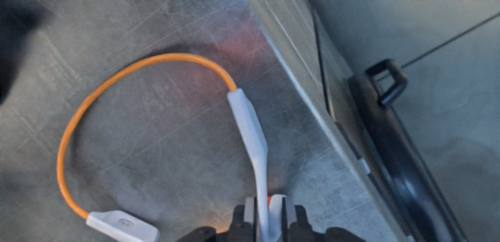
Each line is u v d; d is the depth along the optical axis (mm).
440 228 594
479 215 1329
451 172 1282
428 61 1164
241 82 276
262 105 281
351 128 556
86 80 283
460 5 1105
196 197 311
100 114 292
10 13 270
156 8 262
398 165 612
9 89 290
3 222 332
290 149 291
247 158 296
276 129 286
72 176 312
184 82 279
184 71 276
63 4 266
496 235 1350
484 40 1133
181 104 285
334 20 1143
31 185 318
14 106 294
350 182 297
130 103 287
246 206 267
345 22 1143
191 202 313
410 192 600
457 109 1208
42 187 318
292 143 289
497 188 1290
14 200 324
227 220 316
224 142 293
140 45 272
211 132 290
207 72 275
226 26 263
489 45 1137
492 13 1106
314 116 281
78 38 273
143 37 270
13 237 337
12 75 286
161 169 304
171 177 306
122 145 299
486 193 1299
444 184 1298
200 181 305
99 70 280
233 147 293
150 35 269
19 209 327
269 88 276
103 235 330
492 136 1230
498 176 1275
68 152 305
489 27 1120
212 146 294
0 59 282
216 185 306
